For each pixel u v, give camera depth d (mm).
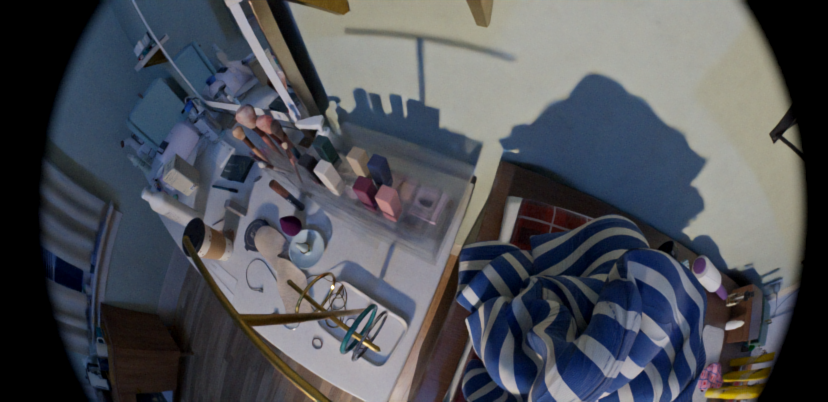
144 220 733
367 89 349
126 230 590
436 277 386
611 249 134
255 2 159
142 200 699
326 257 405
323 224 430
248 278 391
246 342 971
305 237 414
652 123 176
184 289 1074
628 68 146
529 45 188
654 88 141
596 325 80
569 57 177
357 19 226
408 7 195
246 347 959
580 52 165
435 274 388
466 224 733
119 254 531
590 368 67
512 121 298
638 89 156
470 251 229
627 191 292
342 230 424
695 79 93
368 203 280
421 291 378
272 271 396
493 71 239
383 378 323
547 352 87
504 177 329
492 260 193
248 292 379
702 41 56
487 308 156
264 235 405
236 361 918
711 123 108
